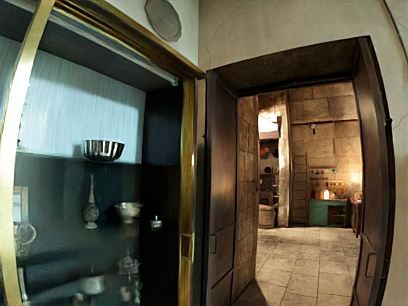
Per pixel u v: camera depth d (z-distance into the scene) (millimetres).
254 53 1162
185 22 1311
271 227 5192
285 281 2355
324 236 4147
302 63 1166
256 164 2650
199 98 1372
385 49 721
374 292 605
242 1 1246
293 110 6220
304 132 5954
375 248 673
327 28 903
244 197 2222
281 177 5510
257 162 2660
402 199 646
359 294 813
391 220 695
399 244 621
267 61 1196
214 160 1227
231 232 1444
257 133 2762
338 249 3241
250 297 2050
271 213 5250
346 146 5154
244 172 2261
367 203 939
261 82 1504
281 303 1862
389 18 695
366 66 741
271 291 2142
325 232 4454
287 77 1380
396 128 690
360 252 966
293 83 1396
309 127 5441
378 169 719
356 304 794
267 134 5882
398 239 628
